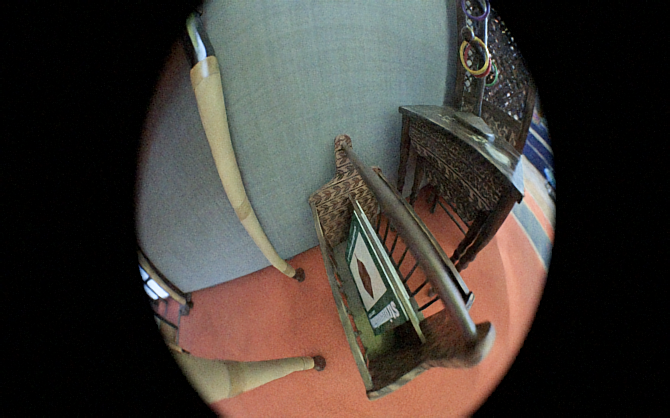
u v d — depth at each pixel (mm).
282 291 479
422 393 162
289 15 140
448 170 237
